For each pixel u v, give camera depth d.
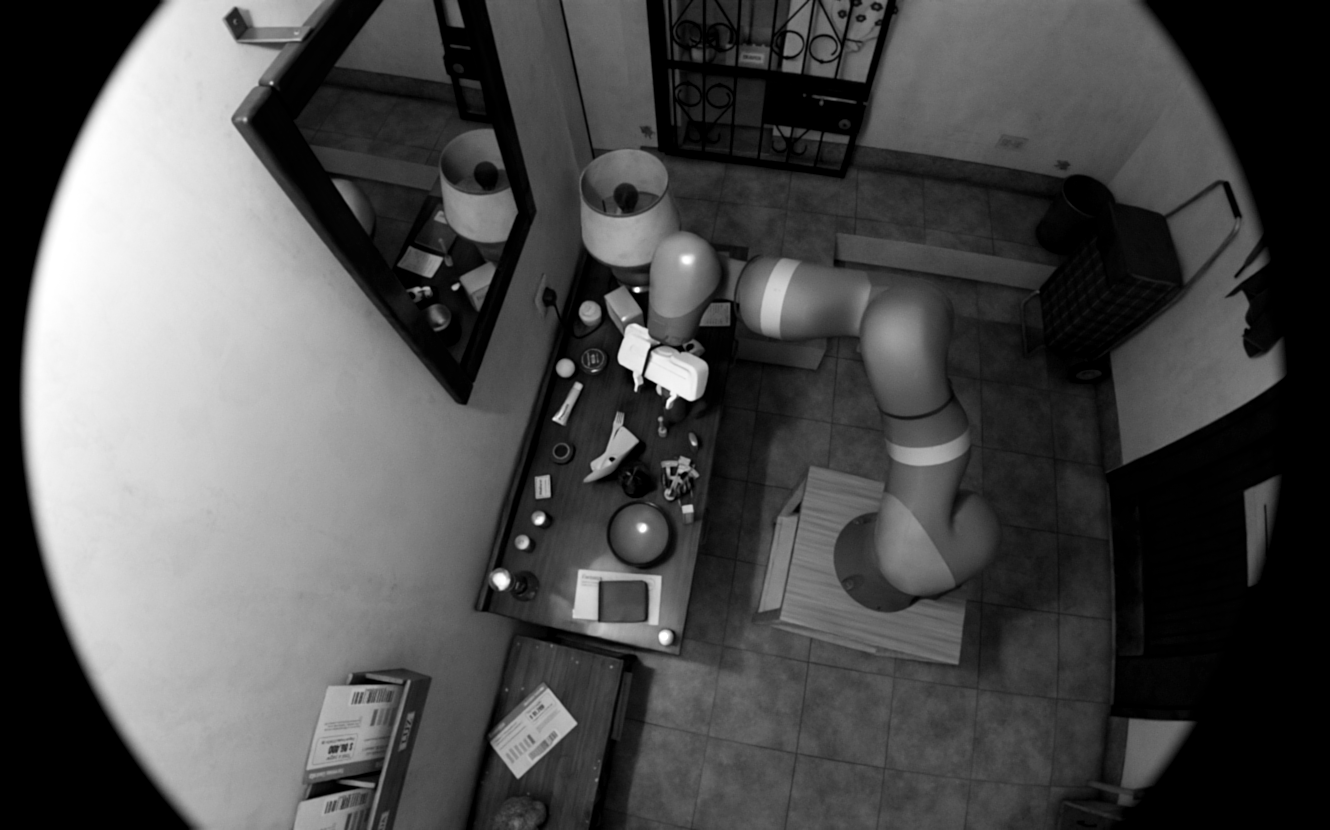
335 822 0.721
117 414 0.399
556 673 1.436
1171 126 1.744
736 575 1.979
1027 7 1.637
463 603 1.153
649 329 1.039
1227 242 1.402
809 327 0.879
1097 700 1.701
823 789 1.685
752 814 1.672
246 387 0.536
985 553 0.903
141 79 0.355
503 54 0.935
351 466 0.729
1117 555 1.855
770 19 2.093
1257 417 1.283
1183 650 1.427
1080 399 2.141
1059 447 2.070
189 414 0.472
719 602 1.946
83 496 0.371
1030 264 2.217
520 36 0.982
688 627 1.920
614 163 1.301
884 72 2.018
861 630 1.255
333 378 0.668
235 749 0.554
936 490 0.870
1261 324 1.149
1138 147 1.973
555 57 1.157
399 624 0.905
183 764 0.473
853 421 2.177
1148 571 1.689
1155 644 1.558
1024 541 1.943
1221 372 1.463
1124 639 1.714
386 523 0.831
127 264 0.388
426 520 0.952
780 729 1.770
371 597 0.814
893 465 0.920
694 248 0.940
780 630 1.895
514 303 1.177
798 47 2.007
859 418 2.180
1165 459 1.688
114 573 0.404
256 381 0.548
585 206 1.220
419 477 0.909
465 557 1.132
